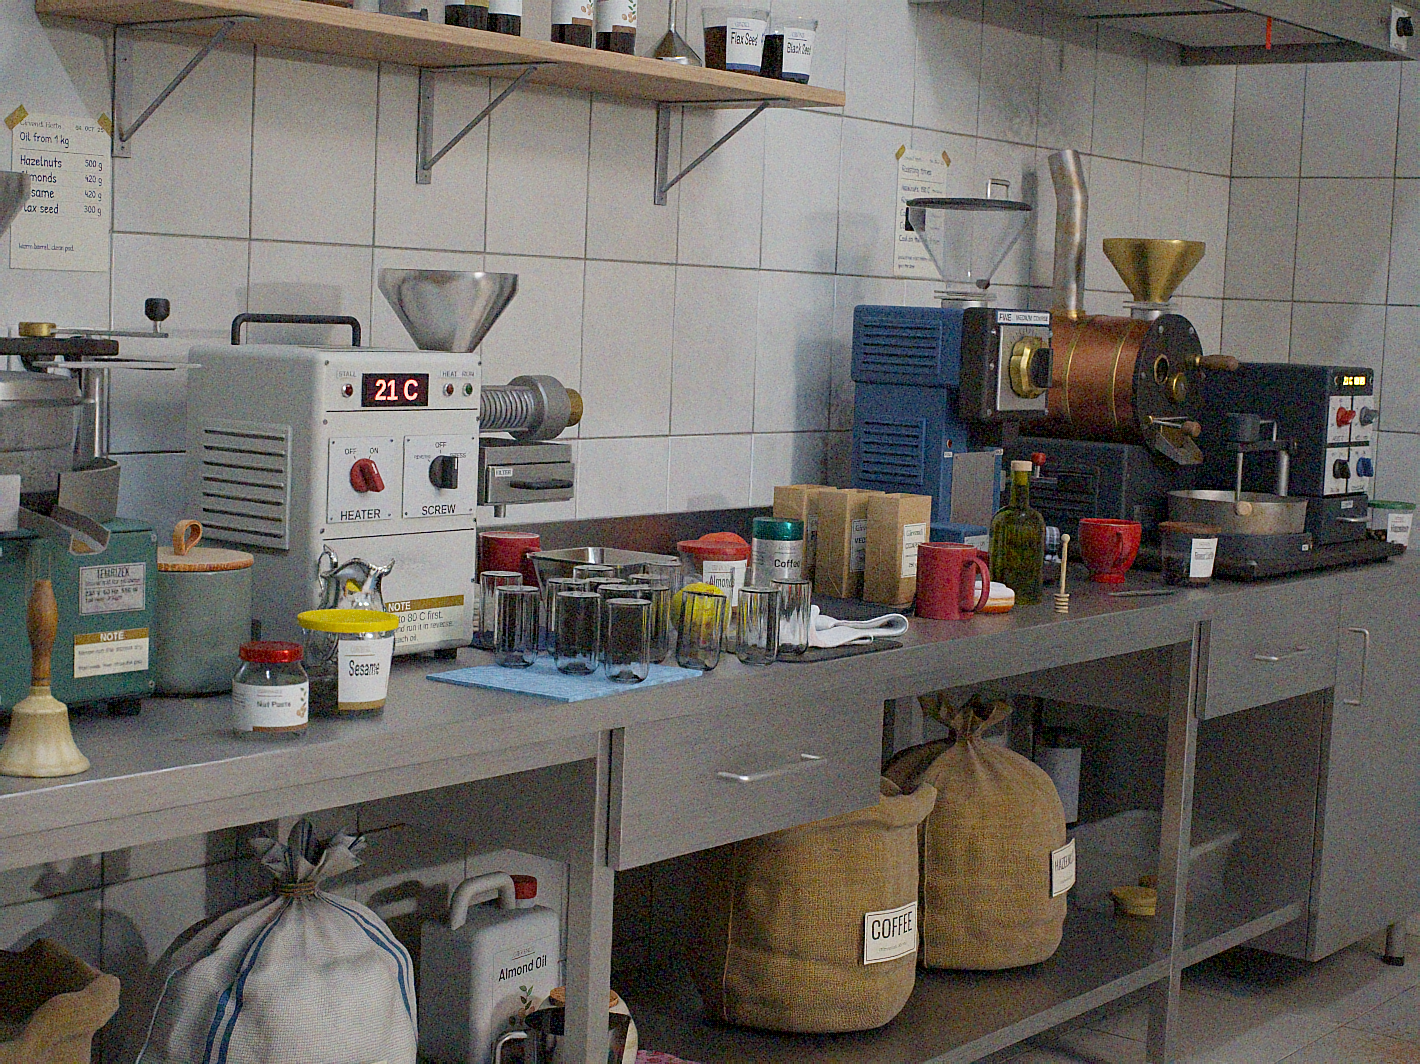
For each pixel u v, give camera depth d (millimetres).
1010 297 4142
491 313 2650
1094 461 3925
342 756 2111
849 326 3756
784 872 3086
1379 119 4580
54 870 2622
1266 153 4734
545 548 3199
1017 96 4098
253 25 2541
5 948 2579
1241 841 4088
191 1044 2351
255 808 2095
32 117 2503
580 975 2498
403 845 3063
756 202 3532
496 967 2914
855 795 2825
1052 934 3491
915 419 3494
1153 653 3624
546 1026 2782
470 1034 2905
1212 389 4161
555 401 2787
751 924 3113
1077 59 4251
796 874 3084
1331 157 4647
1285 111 4703
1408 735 4260
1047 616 3183
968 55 3960
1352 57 4347
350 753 2118
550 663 2575
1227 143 4763
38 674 1918
